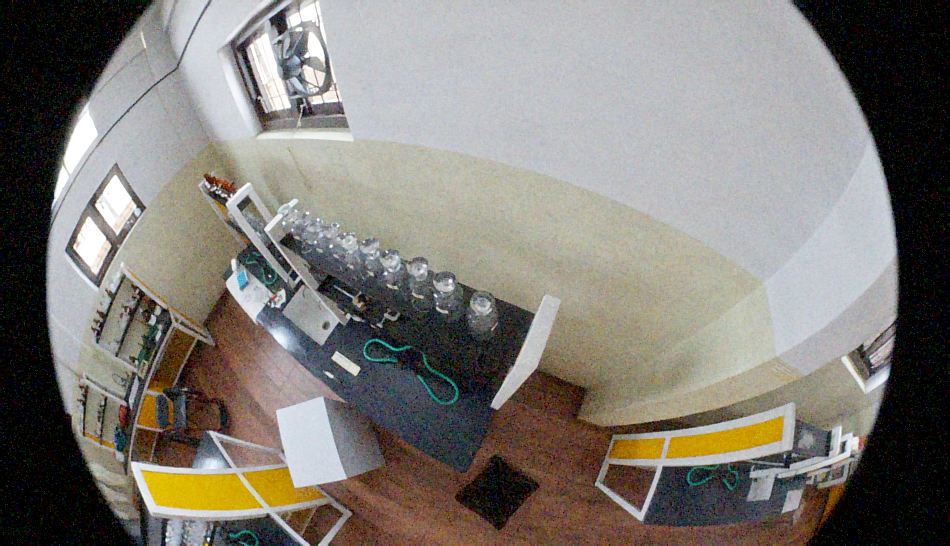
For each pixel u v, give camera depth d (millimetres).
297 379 1914
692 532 929
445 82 510
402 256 1403
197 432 1405
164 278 1424
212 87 750
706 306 636
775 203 282
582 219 674
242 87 811
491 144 616
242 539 521
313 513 1137
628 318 907
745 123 231
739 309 528
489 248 988
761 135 219
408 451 1647
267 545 565
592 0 226
